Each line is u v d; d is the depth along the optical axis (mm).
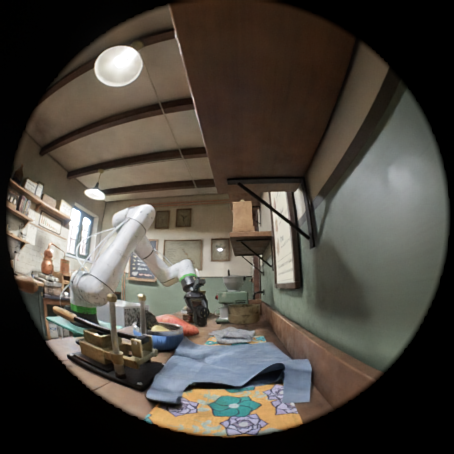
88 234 3315
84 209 3111
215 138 323
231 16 119
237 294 1051
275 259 842
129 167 2703
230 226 3442
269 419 153
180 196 3696
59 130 1639
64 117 1480
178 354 455
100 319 1455
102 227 3614
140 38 894
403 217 133
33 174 1701
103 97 1428
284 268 669
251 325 938
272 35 141
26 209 1493
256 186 488
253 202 1516
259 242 1086
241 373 343
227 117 277
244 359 426
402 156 125
